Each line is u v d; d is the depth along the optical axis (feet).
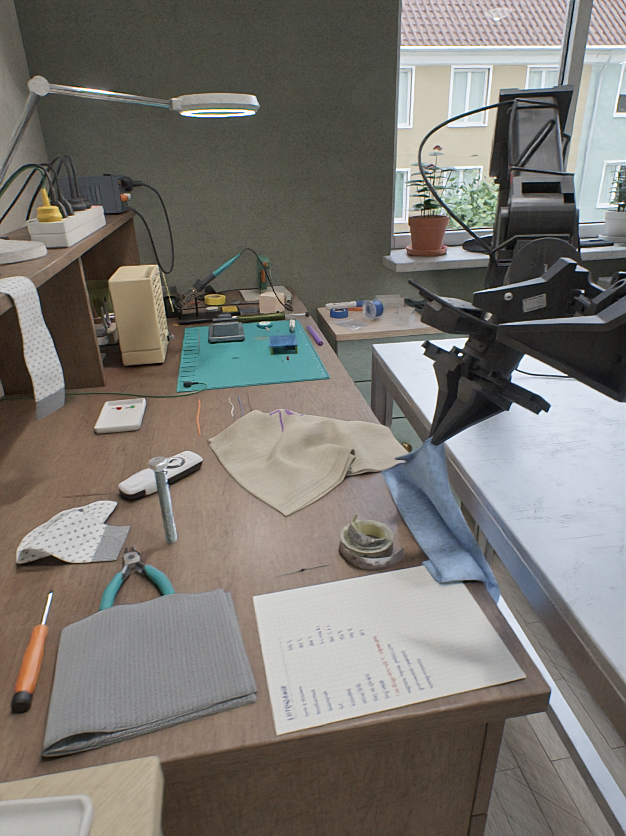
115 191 4.685
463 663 1.524
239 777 1.457
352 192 5.801
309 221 5.852
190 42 5.005
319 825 1.617
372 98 5.452
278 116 5.380
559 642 1.658
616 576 1.682
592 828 3.356
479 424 2.645
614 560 1.748
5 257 2.506
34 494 2.377
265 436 2.721
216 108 2.871
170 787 1.427
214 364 3.800
